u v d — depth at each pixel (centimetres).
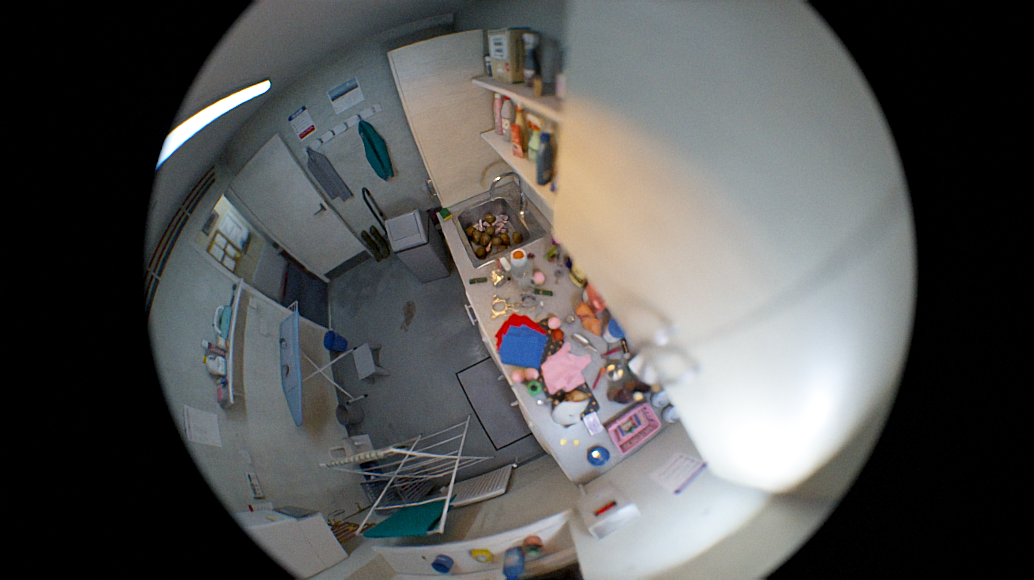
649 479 46.6
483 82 73.4
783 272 12.1
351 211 193.3
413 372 174.2
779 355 13.4
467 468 131.1
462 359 182.3
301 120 87.1
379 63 97.2
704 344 26.6
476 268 123.8
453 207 150.7
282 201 112.6
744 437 18.5
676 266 27.7
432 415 154.8
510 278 119.3
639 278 37.3
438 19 88.3
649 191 26.5
